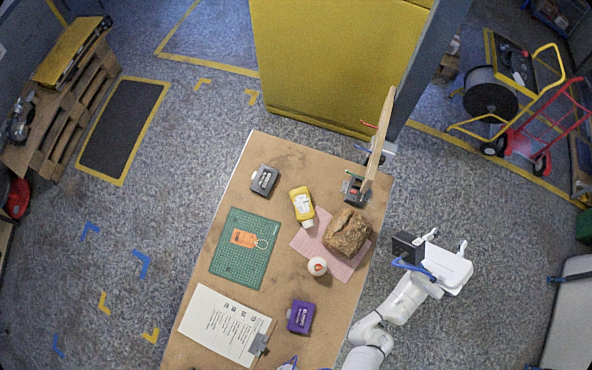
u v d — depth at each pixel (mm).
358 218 1046
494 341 1590
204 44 2371
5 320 1573
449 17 470
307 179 1171
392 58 1273
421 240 546
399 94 756
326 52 1395
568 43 2480
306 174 1178
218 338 982
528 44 2485
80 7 2786
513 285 1710
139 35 2465
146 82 2255
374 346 536
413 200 1925
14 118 1487
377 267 1796
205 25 2453
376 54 1289
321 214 1126
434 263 625
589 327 1092
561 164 2005
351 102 1704
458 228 1859
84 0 2837
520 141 2061
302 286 1048
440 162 2008
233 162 2019
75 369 1520
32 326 1594
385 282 1765
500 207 1896
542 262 1746
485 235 1836
